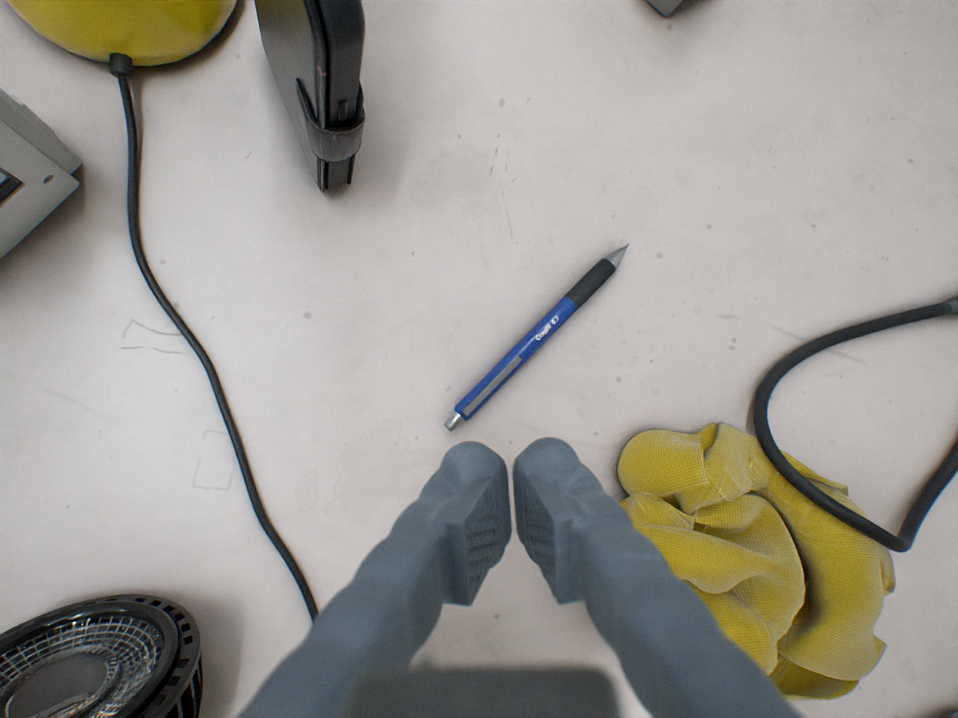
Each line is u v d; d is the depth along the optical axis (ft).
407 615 0.511
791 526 1.177
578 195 1.230
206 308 1.084
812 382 1.312
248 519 1.081
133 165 1.058
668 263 1.262
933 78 1.401
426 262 1.164
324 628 0.471
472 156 1.191
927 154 1.391
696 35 1.297
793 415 1.299
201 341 1.080
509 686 0.255
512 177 1.205
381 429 1.132
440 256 1.170
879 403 1.339
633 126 1.261
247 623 1.073
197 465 1.069
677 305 1.261
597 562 0.522
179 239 1.081
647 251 1.254
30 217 1.008
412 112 1.172
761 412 1.232
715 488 1.128
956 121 1.408
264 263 1.106
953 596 1.347
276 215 1.114
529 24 1.227
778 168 1.320
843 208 1.346
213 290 1.088
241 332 1.093
